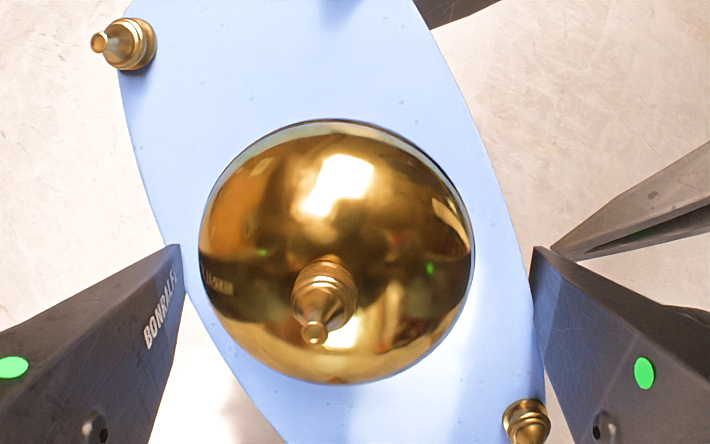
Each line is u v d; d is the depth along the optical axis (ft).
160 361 0.269
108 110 0.971
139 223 0.864
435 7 0.477
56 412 0.170
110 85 1.004
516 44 1.347
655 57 1.474
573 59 1.369
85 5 1.104
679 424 0.188
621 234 0.327
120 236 0.842
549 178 1.128
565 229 1.064
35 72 0.973
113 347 0.221
